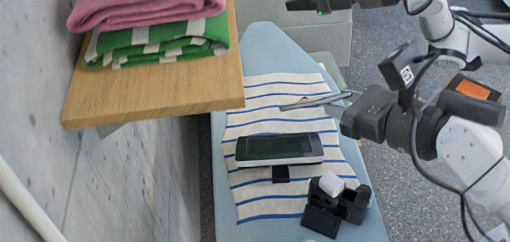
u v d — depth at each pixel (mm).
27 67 525
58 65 623
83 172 675
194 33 638
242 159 1005
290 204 998
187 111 615
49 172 555
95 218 700
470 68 943
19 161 480
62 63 639
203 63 664
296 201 1002
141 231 972
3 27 473
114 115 604
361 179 1033
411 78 596
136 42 637
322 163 1073
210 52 670
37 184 517
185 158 1786
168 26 647
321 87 1262
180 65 665
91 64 668
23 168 487
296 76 1304
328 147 1107
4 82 466
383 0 764
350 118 693
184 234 1528
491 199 533
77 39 712
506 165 518
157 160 1244
